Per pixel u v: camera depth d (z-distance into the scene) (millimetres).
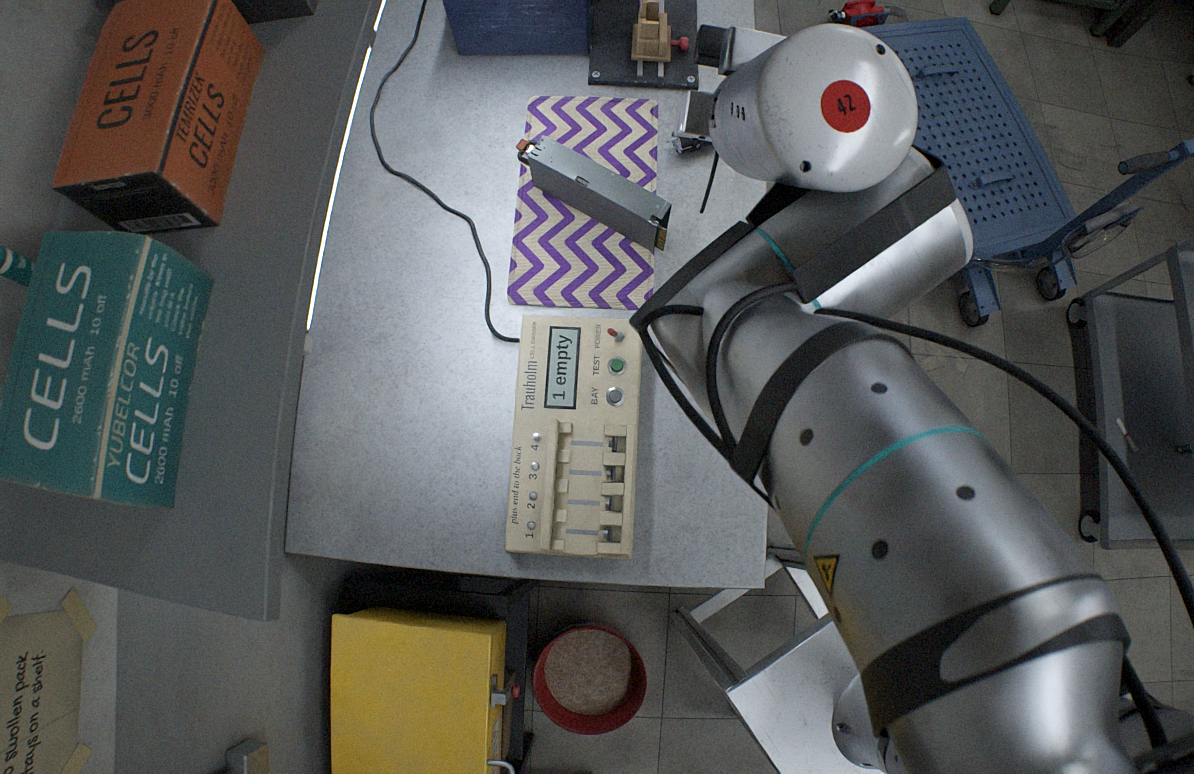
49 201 391
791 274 368
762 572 825
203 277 368
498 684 963
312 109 404
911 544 224
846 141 335
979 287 1655
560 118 950
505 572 831
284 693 818
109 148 316
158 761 516
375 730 846
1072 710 168
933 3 1998
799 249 384
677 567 828
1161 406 1548
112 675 468
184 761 559
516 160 941
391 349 889
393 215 928
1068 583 185
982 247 1611
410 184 938
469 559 834
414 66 981
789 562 1442
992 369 1733
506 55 980
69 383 288
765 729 792
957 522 218
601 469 814
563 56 978
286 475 373
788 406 307
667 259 907
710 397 358
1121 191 1177
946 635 195
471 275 908
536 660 1397
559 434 823
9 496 356
